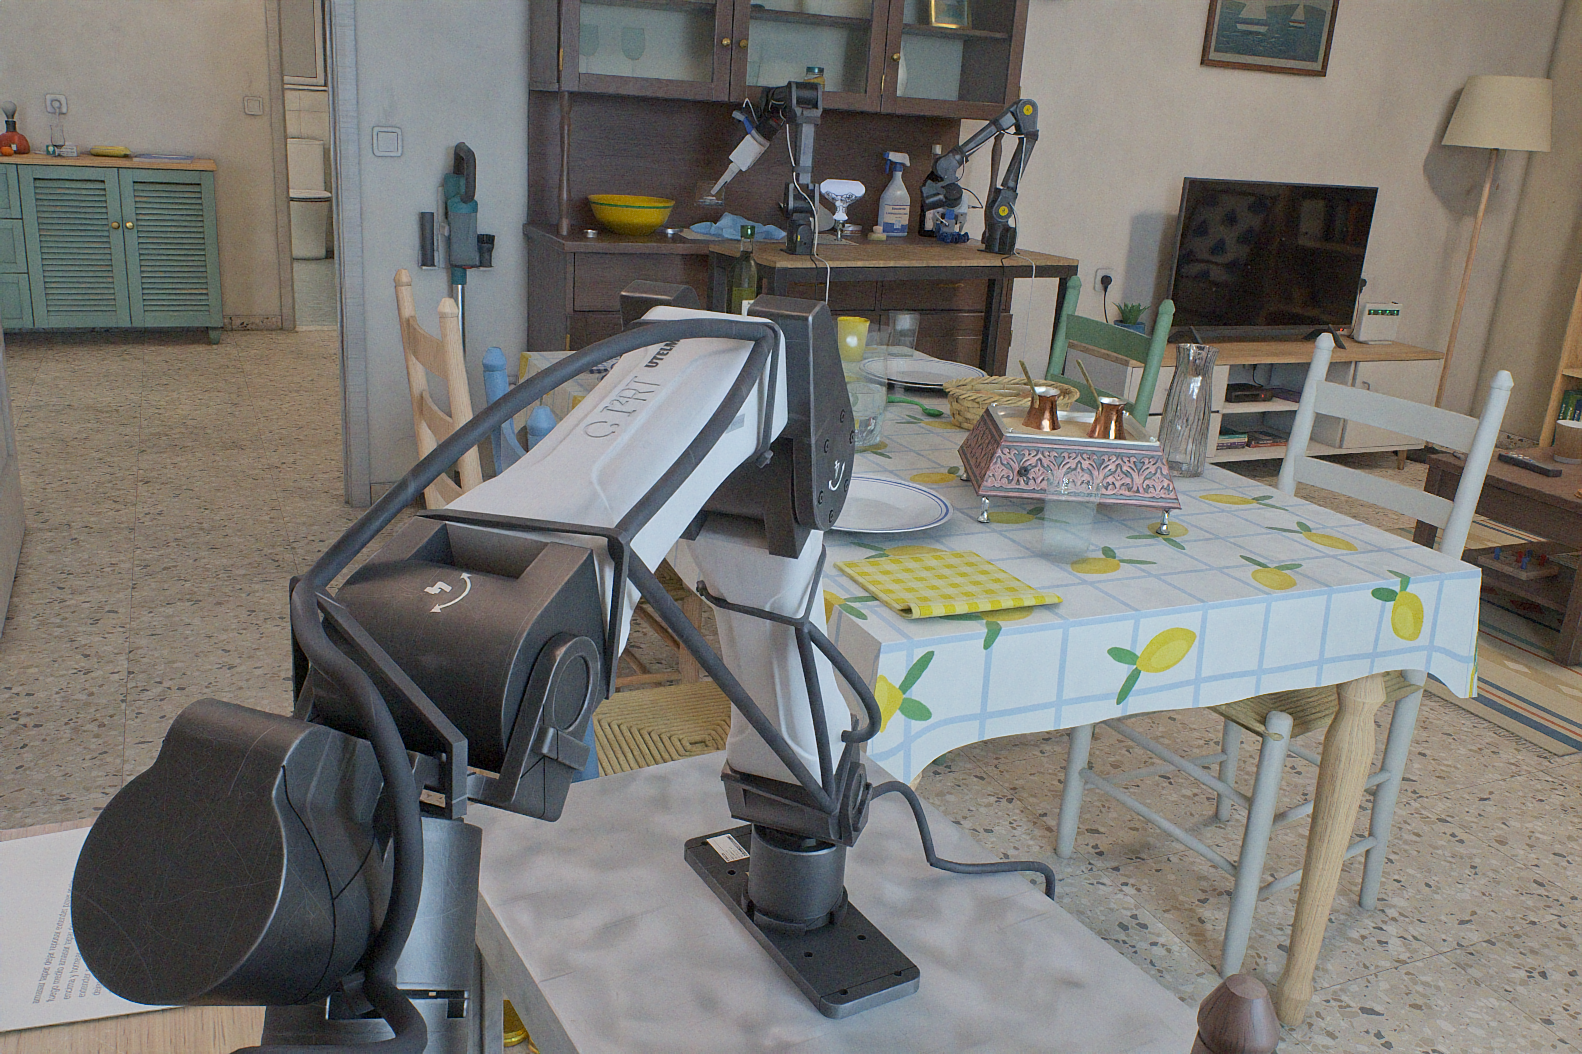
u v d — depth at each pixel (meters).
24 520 3.646
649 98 4.016
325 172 9.606
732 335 0.503
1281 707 2.002
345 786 0.332
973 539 1.704
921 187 3.773
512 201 3.966
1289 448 2.341
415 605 0.391
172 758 0.315
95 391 5.228
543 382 0.427
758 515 0.619
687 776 1.034
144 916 0.302
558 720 0.394
